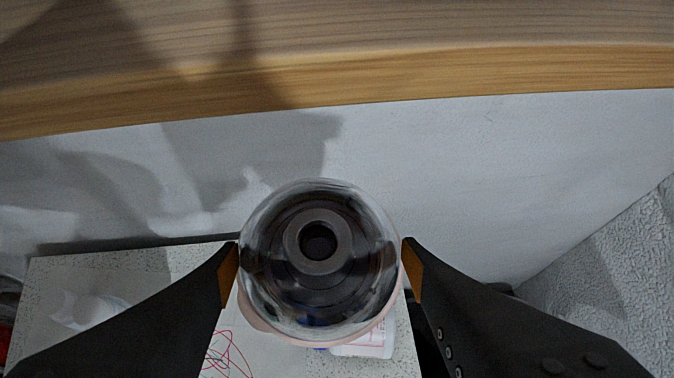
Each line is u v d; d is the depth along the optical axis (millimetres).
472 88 98
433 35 87
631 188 658
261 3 94
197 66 81
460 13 93
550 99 406
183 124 368
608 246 809
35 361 63
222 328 481
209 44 84
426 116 408
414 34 87
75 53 83
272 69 85
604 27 93
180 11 92
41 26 90
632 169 588
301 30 87
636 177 618
